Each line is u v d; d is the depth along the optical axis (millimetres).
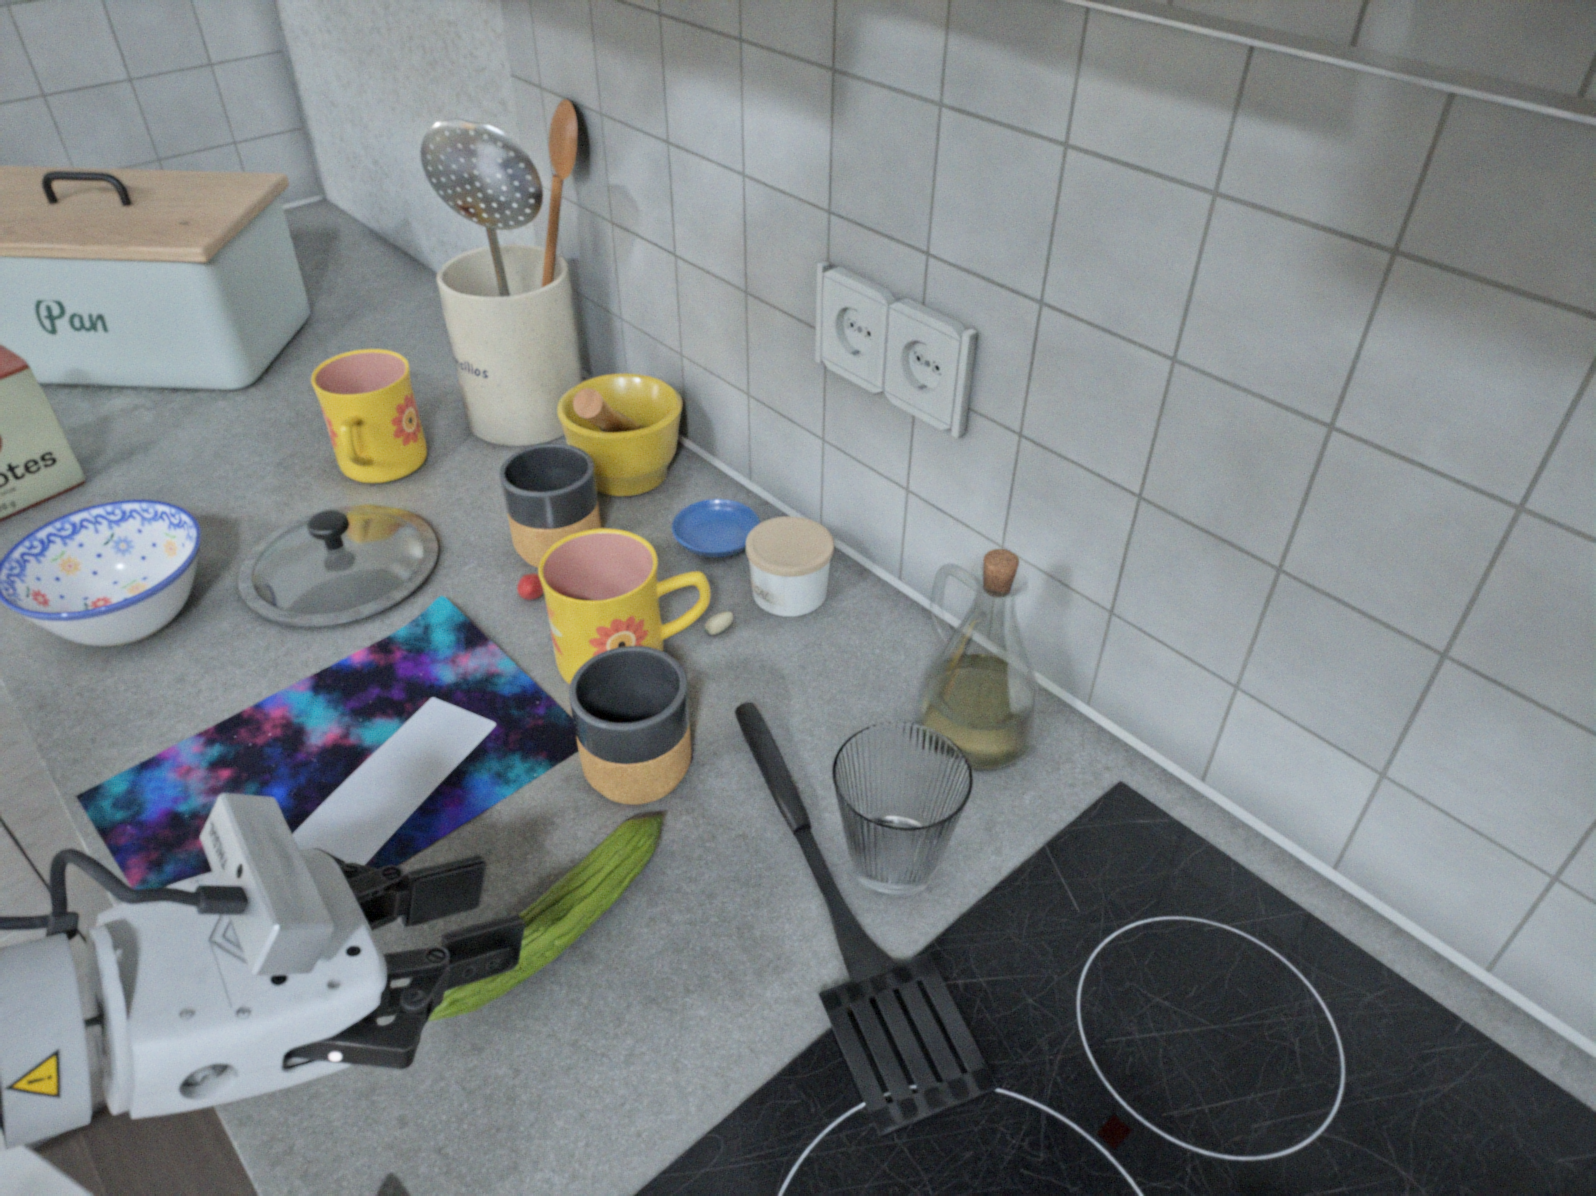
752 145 878
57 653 910
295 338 1320
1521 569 572
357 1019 478
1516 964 674
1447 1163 605
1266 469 658
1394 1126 620
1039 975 689
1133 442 723
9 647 915
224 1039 446
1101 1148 610
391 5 1247
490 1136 619
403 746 834
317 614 934
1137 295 674
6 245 1122
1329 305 589
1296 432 634
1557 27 467
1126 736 843
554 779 812
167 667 898
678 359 1095
